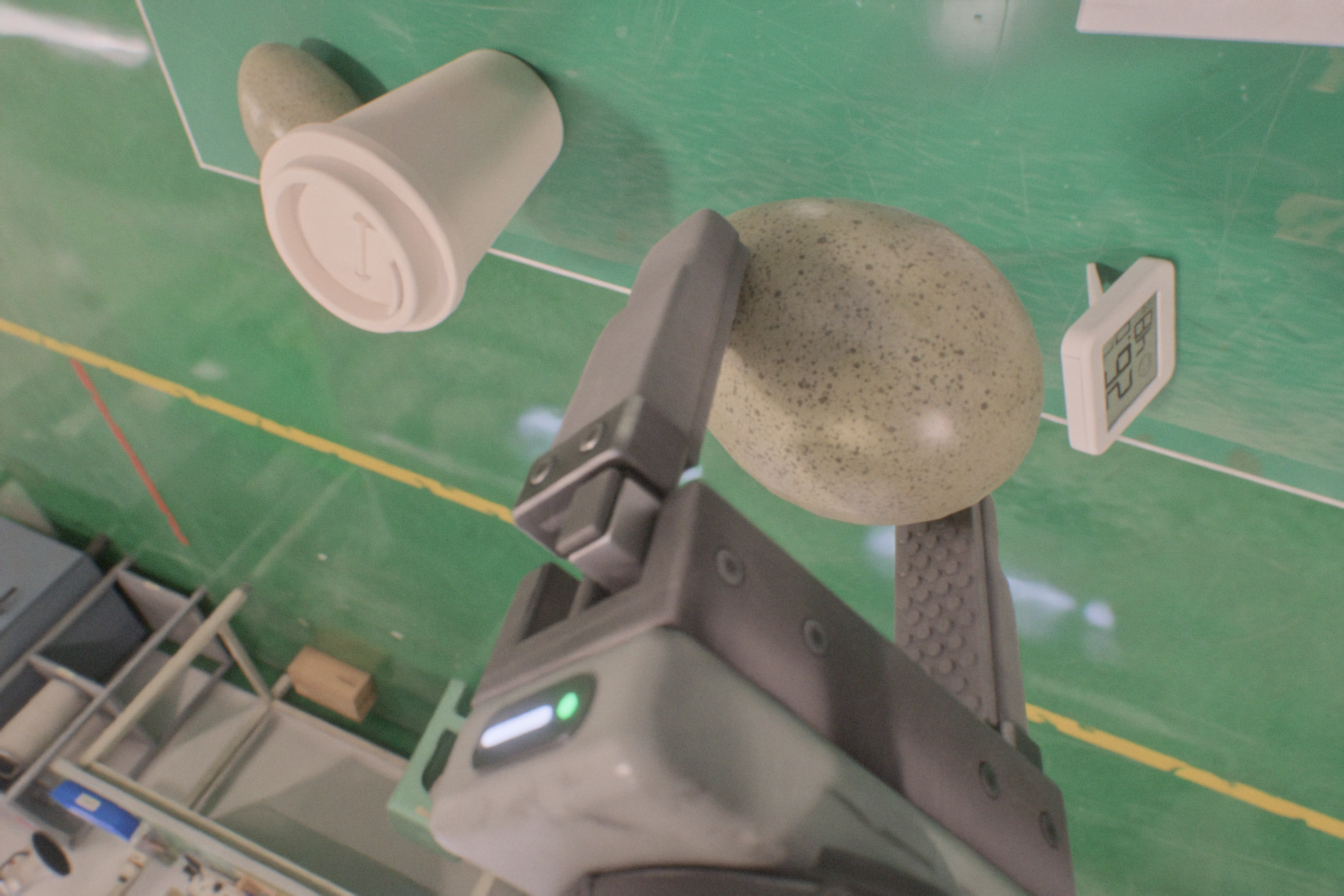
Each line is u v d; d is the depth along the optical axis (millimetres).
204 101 517
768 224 160
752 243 158
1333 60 292
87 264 2217
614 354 128
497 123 381
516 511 112
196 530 3151
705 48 375
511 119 389
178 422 2620
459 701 3269
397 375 2012
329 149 332
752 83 377
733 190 417
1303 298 348
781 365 147
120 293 2249
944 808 104
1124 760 1910
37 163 2006
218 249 1956
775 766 85
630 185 438
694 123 401
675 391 116
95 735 3392
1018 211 369
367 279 370
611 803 78
